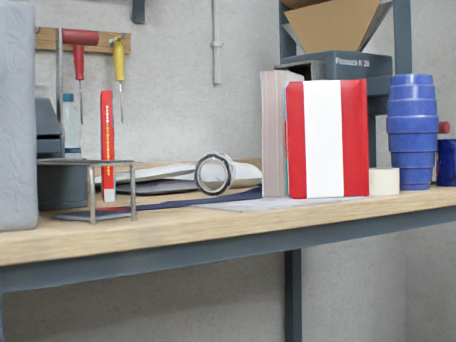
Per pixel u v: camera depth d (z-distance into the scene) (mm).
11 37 924
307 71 1695
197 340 1953
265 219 1123
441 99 2393
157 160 1863
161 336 1877
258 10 2081
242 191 1604
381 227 1367
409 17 1618
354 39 1692
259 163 2056
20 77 931
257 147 2085
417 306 2508
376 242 2441
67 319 1700
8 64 921
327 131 1308
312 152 1305
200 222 1041
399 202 1342
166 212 1152
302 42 1845
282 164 1379
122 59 1716
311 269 2236
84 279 962
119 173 1607
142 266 1022
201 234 1043
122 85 1792
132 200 1035
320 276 2263
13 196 929
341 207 1236
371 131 1765
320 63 1631
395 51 1593
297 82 1298
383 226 1371
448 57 2360
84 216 1043
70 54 1697
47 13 1656
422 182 1457
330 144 1309
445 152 1575
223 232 1069
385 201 1315
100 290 1759
